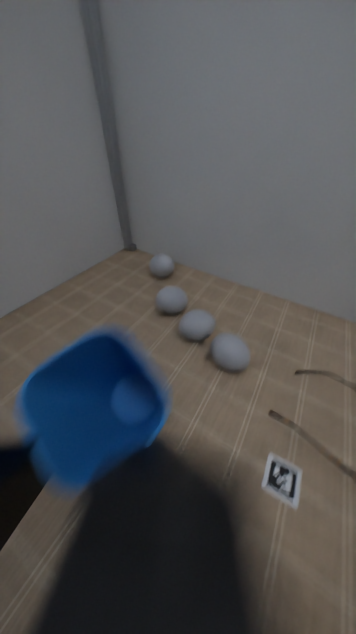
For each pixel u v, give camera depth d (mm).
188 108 385
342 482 263
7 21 296
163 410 101
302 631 186
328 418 319
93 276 569
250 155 382
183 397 335
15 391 332
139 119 439
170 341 416
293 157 354
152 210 564
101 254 616
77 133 431
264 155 372
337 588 203
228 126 372
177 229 561
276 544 223
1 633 180
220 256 546
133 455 52
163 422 92
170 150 446
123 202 588
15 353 383
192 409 322
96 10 363
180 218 536
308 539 226
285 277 492
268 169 381
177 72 362
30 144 373
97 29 376
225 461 275
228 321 463
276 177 383
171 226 565
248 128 360
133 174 526
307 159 347
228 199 448
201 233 532
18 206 394
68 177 450
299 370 379
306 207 388
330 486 260
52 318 450
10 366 364
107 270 593
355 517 240
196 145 416
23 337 410
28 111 353
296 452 285
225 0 289
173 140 431
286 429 306
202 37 321
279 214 417
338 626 188
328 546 223
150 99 407
